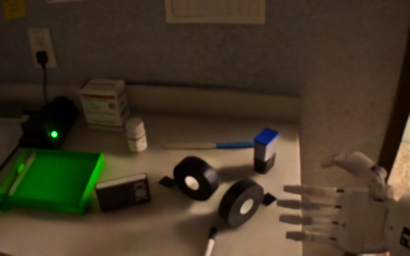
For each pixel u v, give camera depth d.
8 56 0.946
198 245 0.616
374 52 0.778
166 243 0.621
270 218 0.658
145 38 0.858
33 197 0.687
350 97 0.856
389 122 0.866
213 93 0.886
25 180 0.727
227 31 0.816
